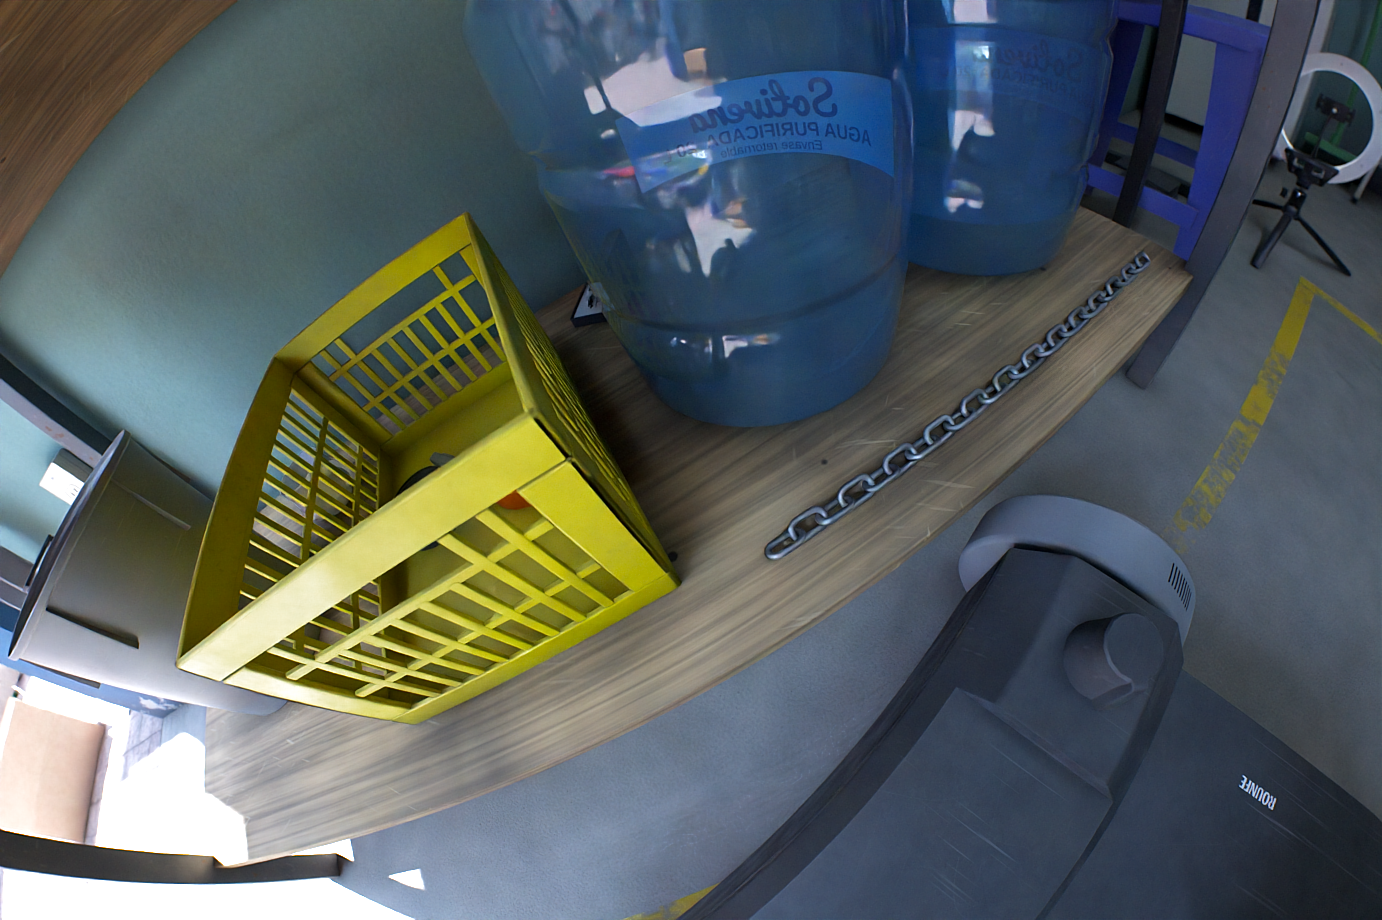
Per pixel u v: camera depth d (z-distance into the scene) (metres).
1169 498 0.335
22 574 0.320
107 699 0.525
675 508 0.348
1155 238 0.528
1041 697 0.170
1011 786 0.164
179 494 0.287
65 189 0.212
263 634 0.165
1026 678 0.178
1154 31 0.596
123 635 0.204
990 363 0.324
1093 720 0.151
